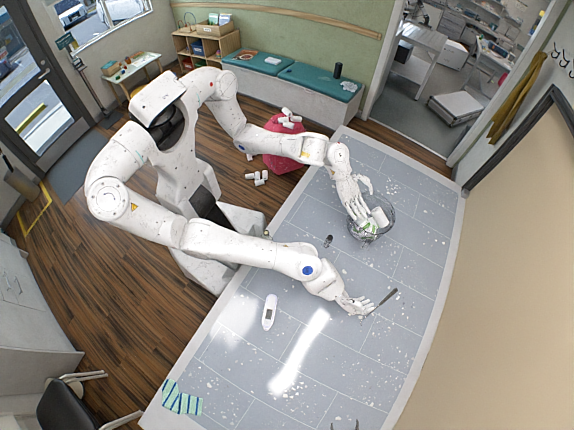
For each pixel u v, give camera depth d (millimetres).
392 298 853
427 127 2419
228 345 756
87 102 2039
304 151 691
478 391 412
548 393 220
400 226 995
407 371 725
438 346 717
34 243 1553
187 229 590
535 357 306
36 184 1854
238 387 690
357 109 2273
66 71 1569
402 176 1125
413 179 1121
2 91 999
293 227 972
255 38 2167
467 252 858
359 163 1145
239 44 2289
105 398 1093
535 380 270
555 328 290
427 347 764
